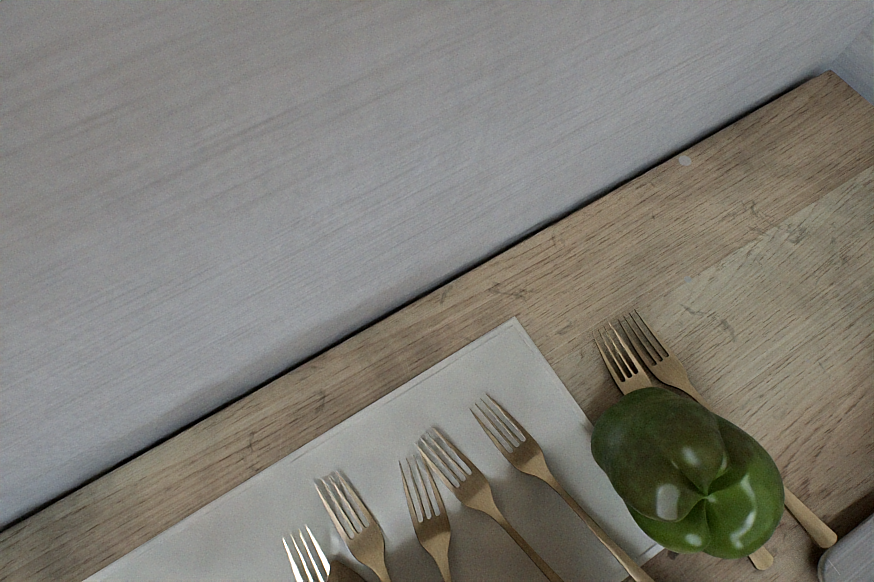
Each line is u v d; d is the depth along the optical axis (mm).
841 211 422
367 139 209
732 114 469
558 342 385
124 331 233
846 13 400
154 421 346
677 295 397
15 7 107
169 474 354
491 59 208
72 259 177
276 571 329
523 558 329
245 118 165
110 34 122
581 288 401
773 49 380
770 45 369
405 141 225
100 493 350
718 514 259
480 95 226
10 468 290
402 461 354
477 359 380
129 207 171
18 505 344
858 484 343
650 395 313
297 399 372
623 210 427
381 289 366
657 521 267
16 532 342
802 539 331
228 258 228
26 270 170
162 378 296
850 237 413
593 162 378
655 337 382
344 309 360
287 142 186
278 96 165
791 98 468
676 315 391
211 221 200
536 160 319
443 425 362
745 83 413
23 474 306
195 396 348
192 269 221
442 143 243
